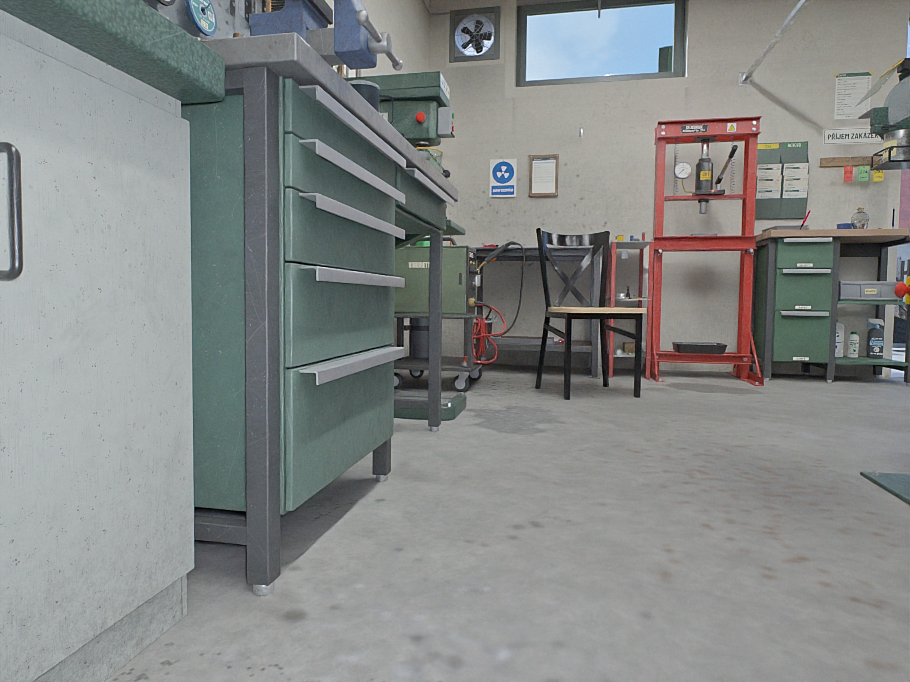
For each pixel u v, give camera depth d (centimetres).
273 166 90.4
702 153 362.3
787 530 121.7
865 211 380.0
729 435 208.4
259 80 88.0
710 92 395.3
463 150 430.8
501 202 427.0
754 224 355.2
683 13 408.5
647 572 102.0
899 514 131.7
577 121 413.6
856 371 385.5
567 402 272.3
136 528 74.0
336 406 111.9
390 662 75.9
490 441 195.3
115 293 69.8
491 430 211.9
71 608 64.5
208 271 95.9
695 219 401.0
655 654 78.3
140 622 77.3
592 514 129.5
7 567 57.0
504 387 316.9
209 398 96.9
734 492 145.3
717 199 364.1
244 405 95.7
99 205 67.2
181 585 85.4
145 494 75.5
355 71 285.3
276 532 93.8
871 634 83.7
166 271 78.5
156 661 75.5
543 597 93.0
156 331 76.8
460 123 430.3
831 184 383.3
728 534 119.2
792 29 383.6
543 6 423.1
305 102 96.4
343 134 112.4
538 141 419.7
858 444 197.2
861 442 200.1
